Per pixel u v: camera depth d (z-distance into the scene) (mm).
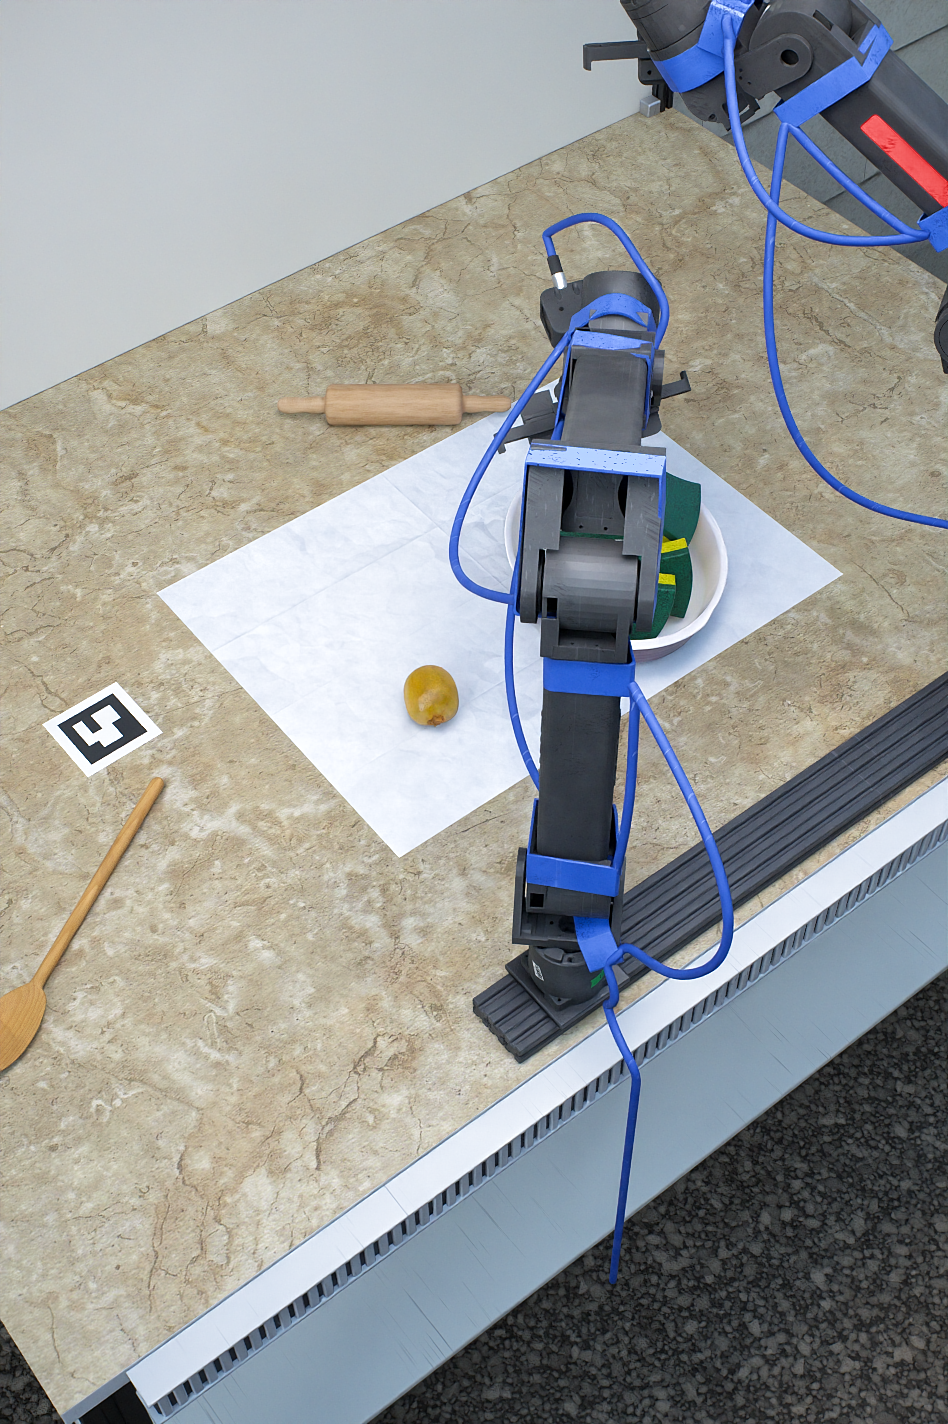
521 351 1895
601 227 2032
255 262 1939
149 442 1811
